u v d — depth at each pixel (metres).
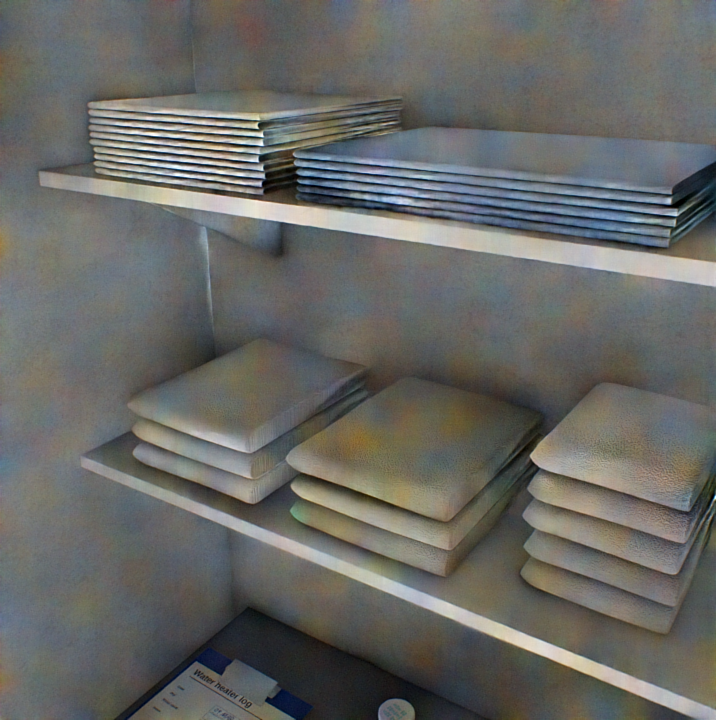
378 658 1.371
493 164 0.684
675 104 0.851
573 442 0.773
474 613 0.796
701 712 0.690
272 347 1.194
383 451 0.896
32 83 0.980
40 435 1.094
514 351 1.047
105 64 1.062
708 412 0.835
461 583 0.839
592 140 0.833
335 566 0.884
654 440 0.774
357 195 0.743
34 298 1.043
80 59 1.029
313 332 1.225
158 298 1.225
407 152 0.753
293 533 0.923
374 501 0.866
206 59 1.175
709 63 0.822
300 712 1.257
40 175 0.954
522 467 0.968
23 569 1.116
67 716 1.242
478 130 0.928
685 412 0.832
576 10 0.876
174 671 1.364
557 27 0.893
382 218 0.712
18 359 1.042
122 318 1.174
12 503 1.079
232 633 1.450
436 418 0.972
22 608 1.128
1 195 0.976
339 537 0.903
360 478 0.858
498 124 0.964
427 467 0.861
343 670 1.366
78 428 1.147
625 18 0.852
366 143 0.811
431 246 1.066
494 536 0.917
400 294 1.116
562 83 0.908
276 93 1.035
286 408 0.999
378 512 0.858
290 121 0.817
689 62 0.832
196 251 1.273
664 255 0.590
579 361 1.001
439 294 1.082
